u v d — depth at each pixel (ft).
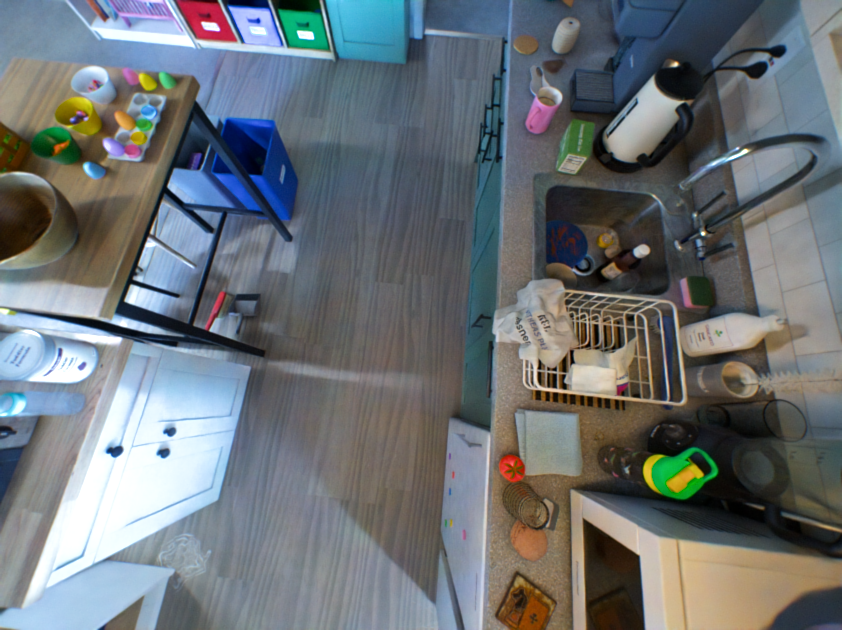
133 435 3.118
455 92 7.201
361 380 5.473
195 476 4.166
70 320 3.863
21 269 2.634
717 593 1.416
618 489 2.328
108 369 2.710
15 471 2.496
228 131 5.312
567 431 2.361
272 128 5.382
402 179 6.573
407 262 6.071
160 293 5.545
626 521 1.692
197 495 4.213
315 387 5.438
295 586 4.672
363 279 5.974
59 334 2.790
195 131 5.618
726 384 2.231
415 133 6.889
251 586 4.670
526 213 2.945
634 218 3.257
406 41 7.144
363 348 5.622
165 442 3.544
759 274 2.415
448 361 5.566
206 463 4.368
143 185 2.857
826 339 1.981
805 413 2.044
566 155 2.870
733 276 2.523
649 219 3.084
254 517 4.909
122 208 2.792
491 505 2.302
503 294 2.731
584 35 3.557
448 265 6.057
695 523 1.768
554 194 3.146
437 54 7.509
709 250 2.761
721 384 2.184
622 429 2.440
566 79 3.384
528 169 3.076
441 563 4.509
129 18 7.422
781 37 2.455
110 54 7.463
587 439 2.419
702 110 3.004
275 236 6.209
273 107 7.065
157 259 6.067
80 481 2.563
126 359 2.848
